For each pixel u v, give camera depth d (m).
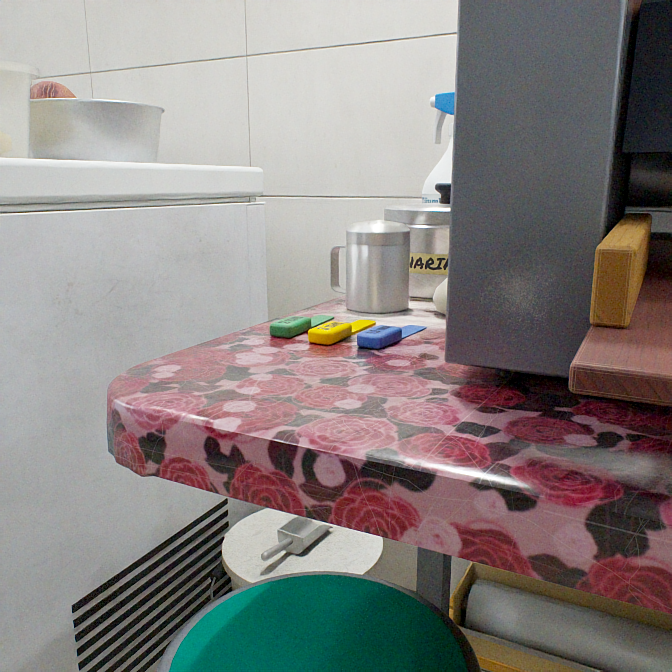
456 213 0.413
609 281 0.303
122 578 0.994
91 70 1.523
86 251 0.866
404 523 0.325
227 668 0.573
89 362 0.891
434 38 1.145
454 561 1.352
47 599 0.870
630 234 0.335
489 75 0.386
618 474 0.306
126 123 1.025
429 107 1.175
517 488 0.296
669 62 0.369
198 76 1.389
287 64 1.287
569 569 0.290
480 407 0.397
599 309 0.309
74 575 0.908
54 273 0.824
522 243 0.398
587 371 0.260
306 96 1.283
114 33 1.468
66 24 1.528
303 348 0.540
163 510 1.062
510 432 0.358
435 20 1.138
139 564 1.022
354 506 0.337
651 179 0.464
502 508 0.299
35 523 0.840
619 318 0.306
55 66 1.572
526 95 0.379
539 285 0.399
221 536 1.218
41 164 0.791
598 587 0.286
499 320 0.415
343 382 0.448
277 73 1.301
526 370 0.414
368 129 1.238
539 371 0.410
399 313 0.683
